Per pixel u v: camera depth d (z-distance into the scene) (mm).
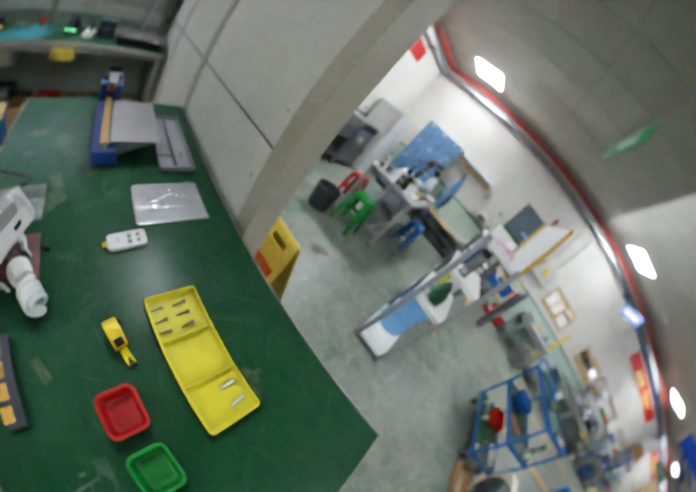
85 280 260
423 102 4403
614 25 441
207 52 652
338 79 382
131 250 363
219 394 327
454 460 1374
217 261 505
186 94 789
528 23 1211
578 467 2720
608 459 2356
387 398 1485
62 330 188
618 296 2717
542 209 3543
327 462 351
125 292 313
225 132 618
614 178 1781
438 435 1489
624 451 2069
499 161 3848
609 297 2863
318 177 3143
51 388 128
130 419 201
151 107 547
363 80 406
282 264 1015
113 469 131
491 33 1855
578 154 2343
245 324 457
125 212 391
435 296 1420
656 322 1890
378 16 308
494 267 1594
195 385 307
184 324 364
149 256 388
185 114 800
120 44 694
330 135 506
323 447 371
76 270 252
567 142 2421
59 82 669
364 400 1365
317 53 398
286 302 1516
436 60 3565
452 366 2275
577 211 3129
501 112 3585
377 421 1301
